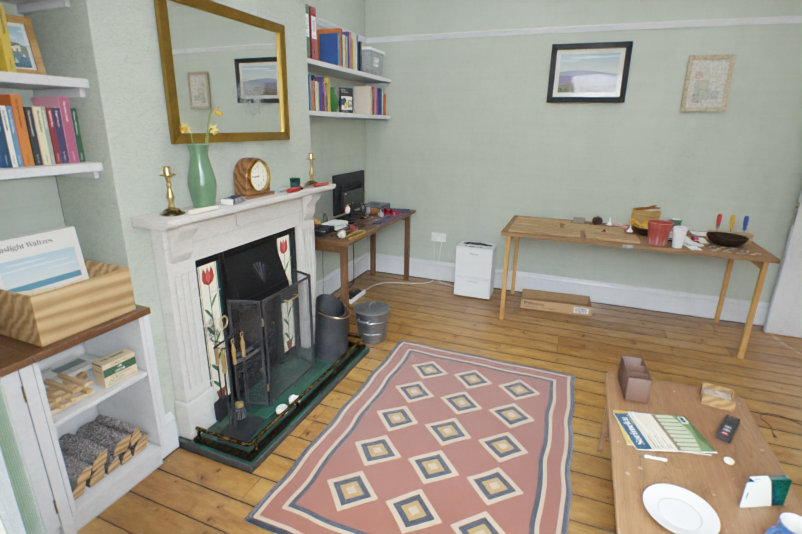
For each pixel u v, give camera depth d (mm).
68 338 1546
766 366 2970
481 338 3320
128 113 1723
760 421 2400
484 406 2496
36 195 1775
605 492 1920
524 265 4207
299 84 2728
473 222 4279
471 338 3317
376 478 1972
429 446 2176
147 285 1901
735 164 3386
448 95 4046
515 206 4091
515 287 4274
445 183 4278
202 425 2184
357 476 1981
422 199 4408
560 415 2425
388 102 4271
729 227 3223
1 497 504
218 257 2232
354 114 3614
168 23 1797
